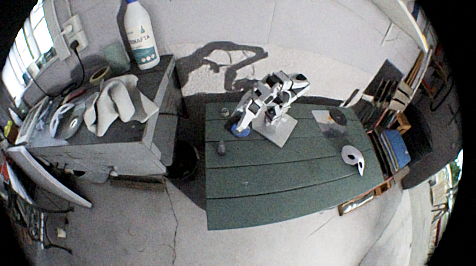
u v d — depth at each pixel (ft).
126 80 1.105
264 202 1.360
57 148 0.805
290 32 1.336
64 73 1.127
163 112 1.408
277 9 1.085
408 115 2.044
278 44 1.505
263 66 1.824
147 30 0.992
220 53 1.620
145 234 2.422
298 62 1.738
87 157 1.047
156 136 1.217
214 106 2.008
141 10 0.797
